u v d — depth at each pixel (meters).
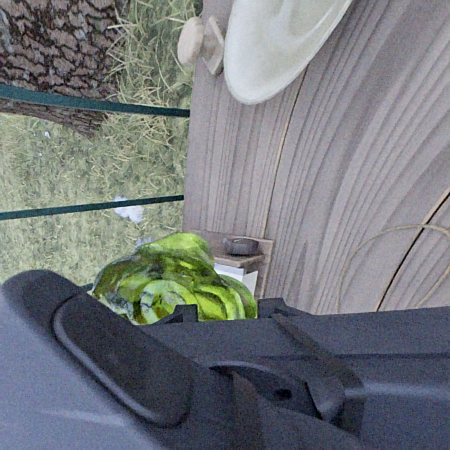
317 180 0.399
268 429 0.063
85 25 1.490
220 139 0.473
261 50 0.391
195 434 0.057
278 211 0.442
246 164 0.456
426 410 0.096
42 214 0.702
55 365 0.055
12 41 1.391
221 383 0.072
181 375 0.066
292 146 0.409
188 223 0.562
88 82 1.598
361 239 0.385
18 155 2.536
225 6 0.439
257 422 0.057
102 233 2.147
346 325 0.144
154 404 0.056
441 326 0.132
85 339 0.060
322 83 0.381
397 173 0.355
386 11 0.354
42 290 0.064
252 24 0.386
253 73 0.391
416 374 0.097
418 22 0.344
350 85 0.368
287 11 0.385
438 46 0.338
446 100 0.336
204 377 0.071
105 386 0.056
